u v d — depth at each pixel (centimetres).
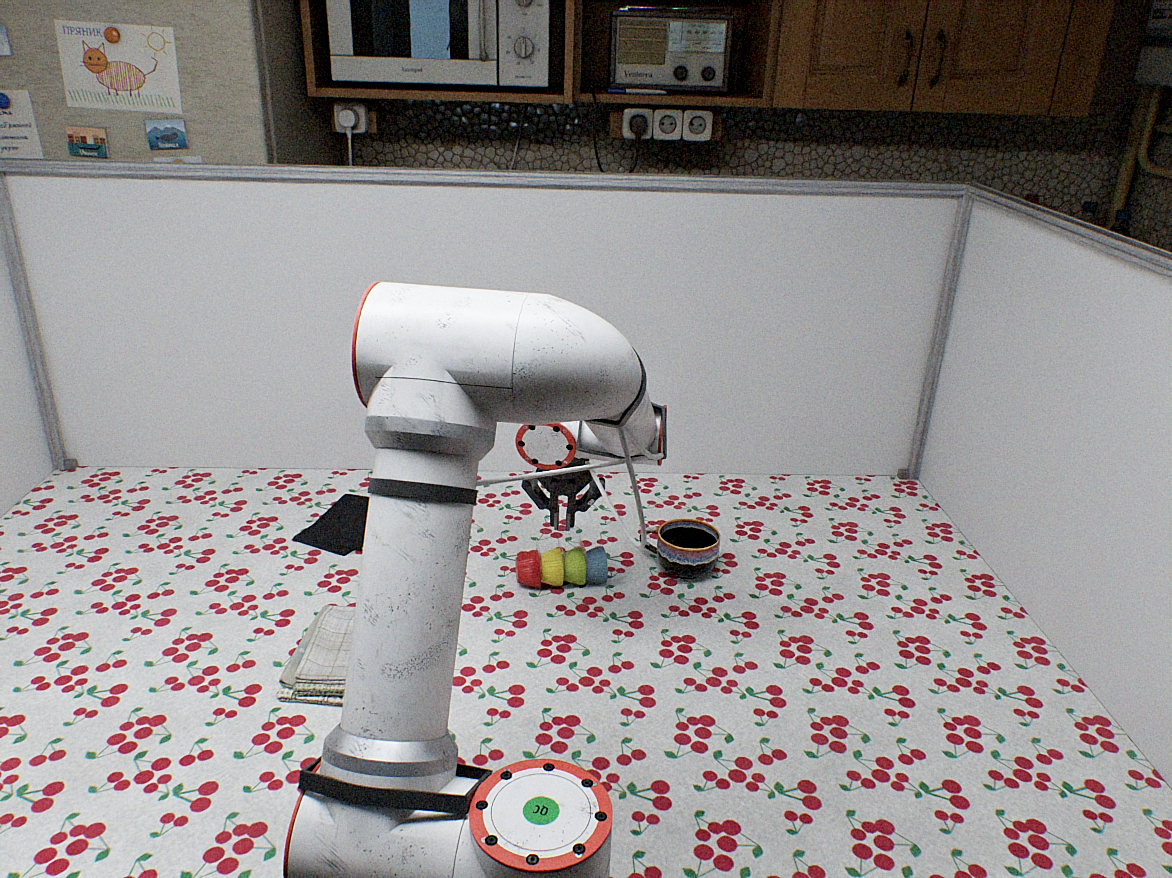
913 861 102.7
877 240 173.4
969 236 170.3
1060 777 115.2
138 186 165.0
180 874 98.4
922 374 184.7
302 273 172.3
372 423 78.5
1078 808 110.6
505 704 124.7
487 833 72.3
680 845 103.8
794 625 143.4
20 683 125.7
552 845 71.4
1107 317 128.1
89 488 178.1
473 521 170.6
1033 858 103.6
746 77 221.9
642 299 176.5
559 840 71.9
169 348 177.4
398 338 77.4
